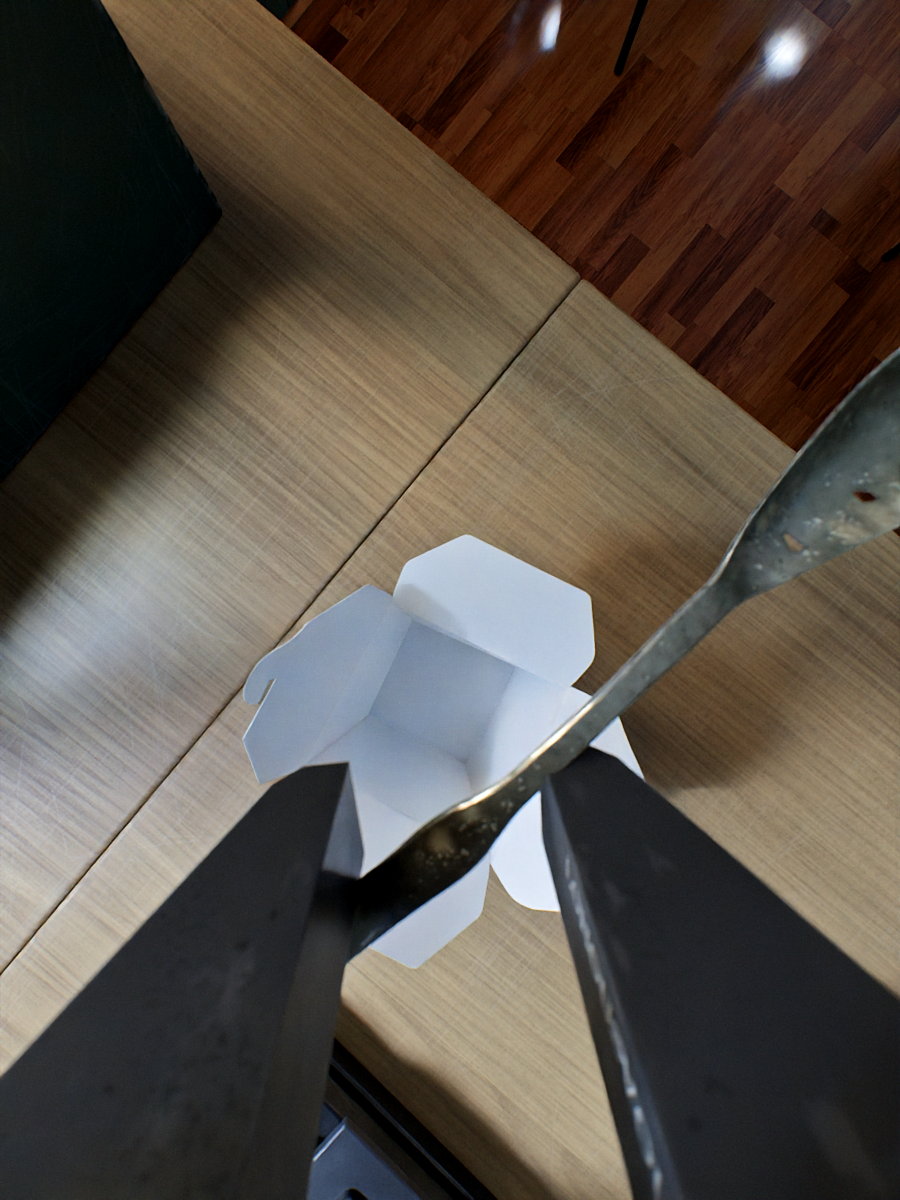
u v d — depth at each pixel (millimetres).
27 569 335
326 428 334
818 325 1249
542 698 271
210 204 318
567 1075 333
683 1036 57
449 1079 333
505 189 1254
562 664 240
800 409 1249
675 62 1252
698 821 333
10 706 335
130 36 335
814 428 1249
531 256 334
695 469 333
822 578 332
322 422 334
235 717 334
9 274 254
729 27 1252
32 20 202
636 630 333
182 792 335
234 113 335
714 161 1251
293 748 233
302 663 208
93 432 335
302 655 206
